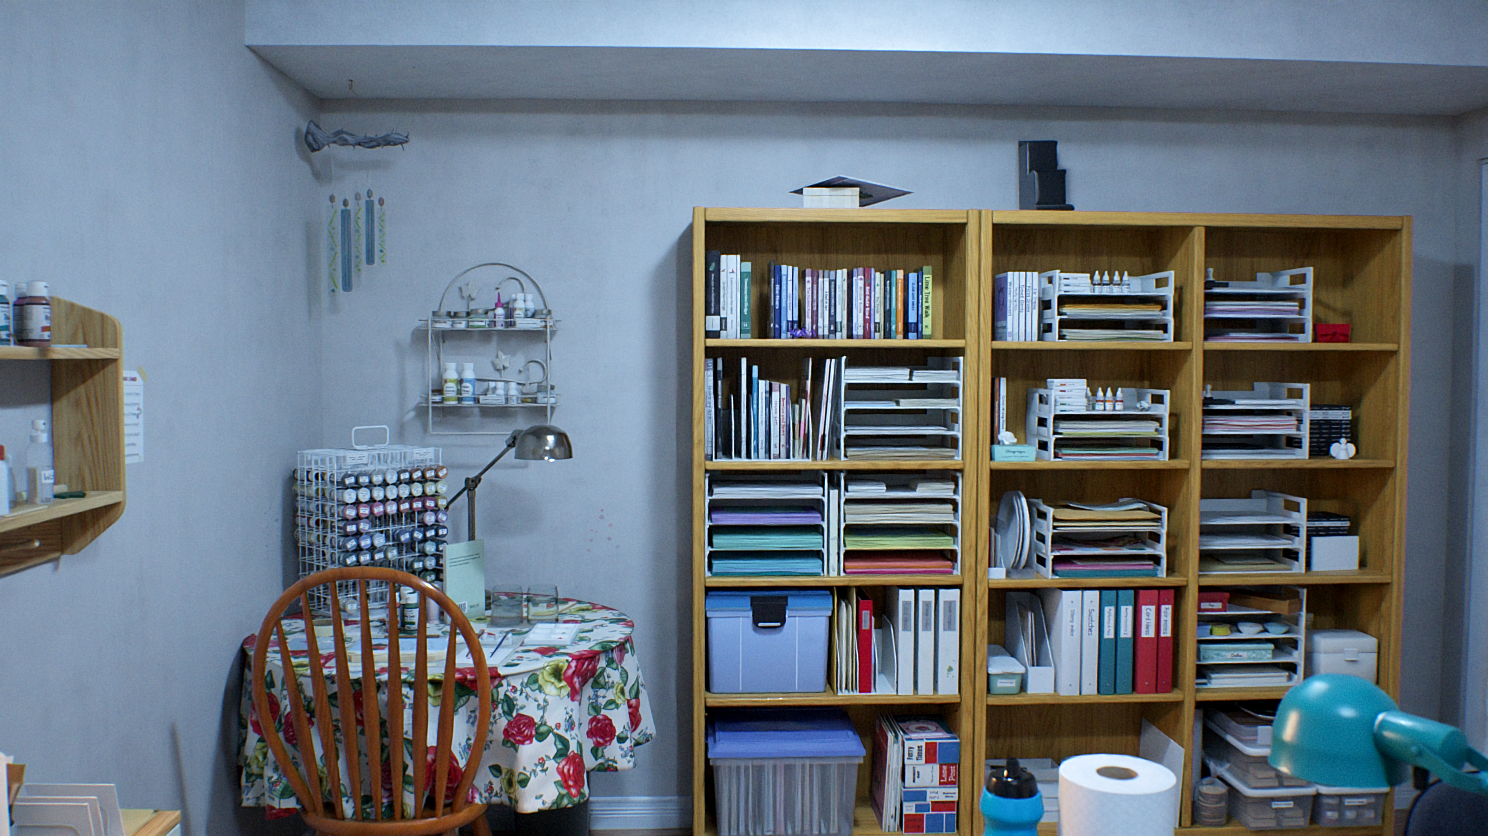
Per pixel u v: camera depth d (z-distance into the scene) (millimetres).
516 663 2632
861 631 3276
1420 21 2963
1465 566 3558
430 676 2517
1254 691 3326
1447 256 3611
